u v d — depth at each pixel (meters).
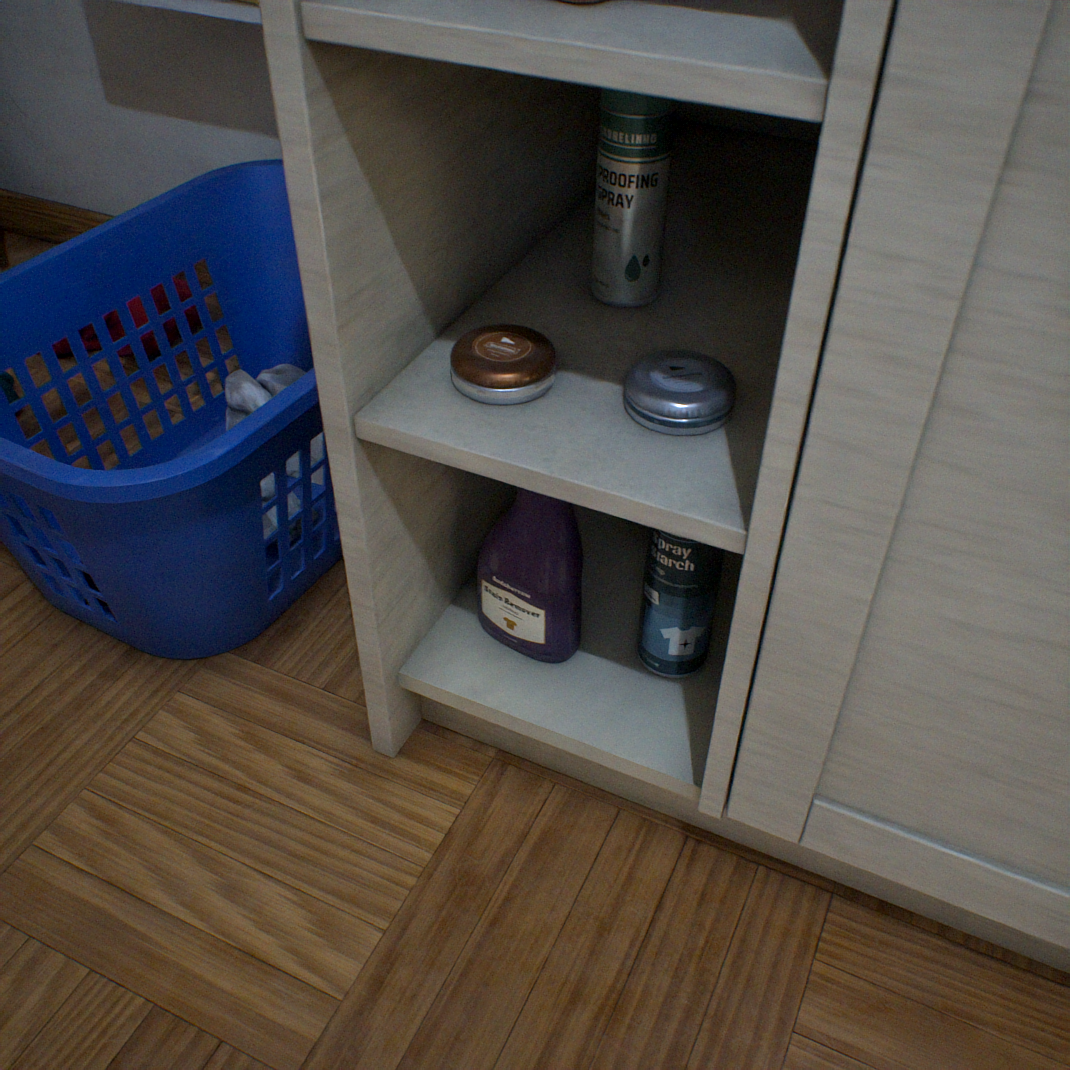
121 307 1.137
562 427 0.684
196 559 0.897
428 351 0.753
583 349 0.757
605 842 0.864
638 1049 0.740
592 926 0.809
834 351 0.510
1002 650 0.579
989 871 0.680
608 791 0.900
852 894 0.831
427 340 0.757
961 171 0.436
